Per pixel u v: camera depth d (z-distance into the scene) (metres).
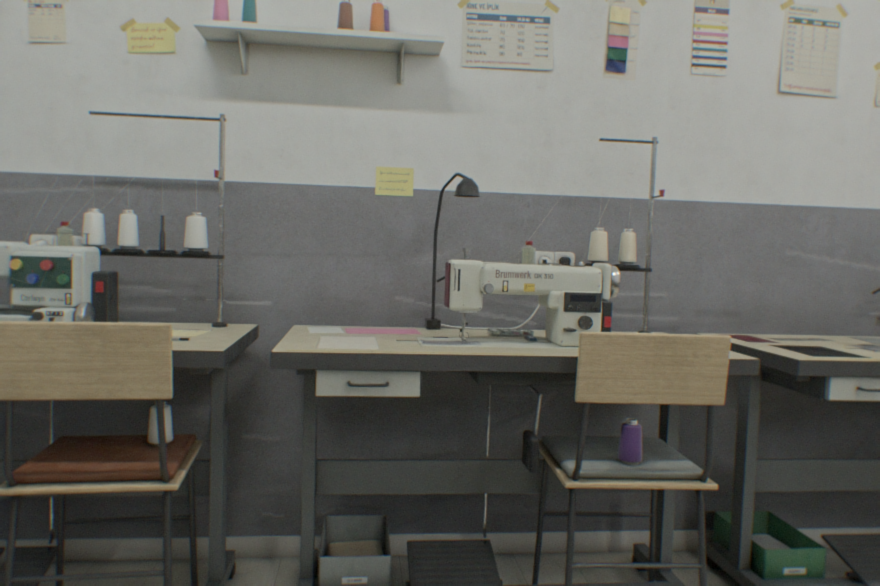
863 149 2.381
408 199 2.218
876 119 2.379
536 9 2.224
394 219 2.217
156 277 2.146
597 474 1.695
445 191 2.229
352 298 2.218
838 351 1.933
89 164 2.103
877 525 2.477
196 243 1.998
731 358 1.737
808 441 2.426
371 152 2.195
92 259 1.846
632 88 2.277
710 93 2.307
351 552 2.098
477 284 1.832
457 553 1.998
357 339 1.859
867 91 2.369
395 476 1.995
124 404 2.159
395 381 1.662
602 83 2.264
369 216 2.207
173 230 2.143
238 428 2.203
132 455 1.696
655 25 2.272
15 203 2.087
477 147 2.232
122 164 2.114
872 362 1.777
